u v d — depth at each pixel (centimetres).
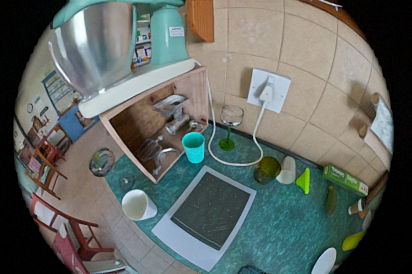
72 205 70.2
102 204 90.3
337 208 16.0
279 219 23.2
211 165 40.0
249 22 19.8
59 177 94.9
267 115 37.7
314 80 19.6
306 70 19.7
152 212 23.6
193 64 30.3
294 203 25.6
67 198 73.9
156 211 26.9
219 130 53.2
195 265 16.0
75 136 174.4
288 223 21.3
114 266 26.8
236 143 46.9
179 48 27.1
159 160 40.7
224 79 38.5
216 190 31.3
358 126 12.2
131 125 38.5
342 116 17.1
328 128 23.3
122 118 33.9
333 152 24.9
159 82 21.5
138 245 64.7
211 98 47.9
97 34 6.5
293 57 20.0
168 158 41.4
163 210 28.4
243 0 14.7
